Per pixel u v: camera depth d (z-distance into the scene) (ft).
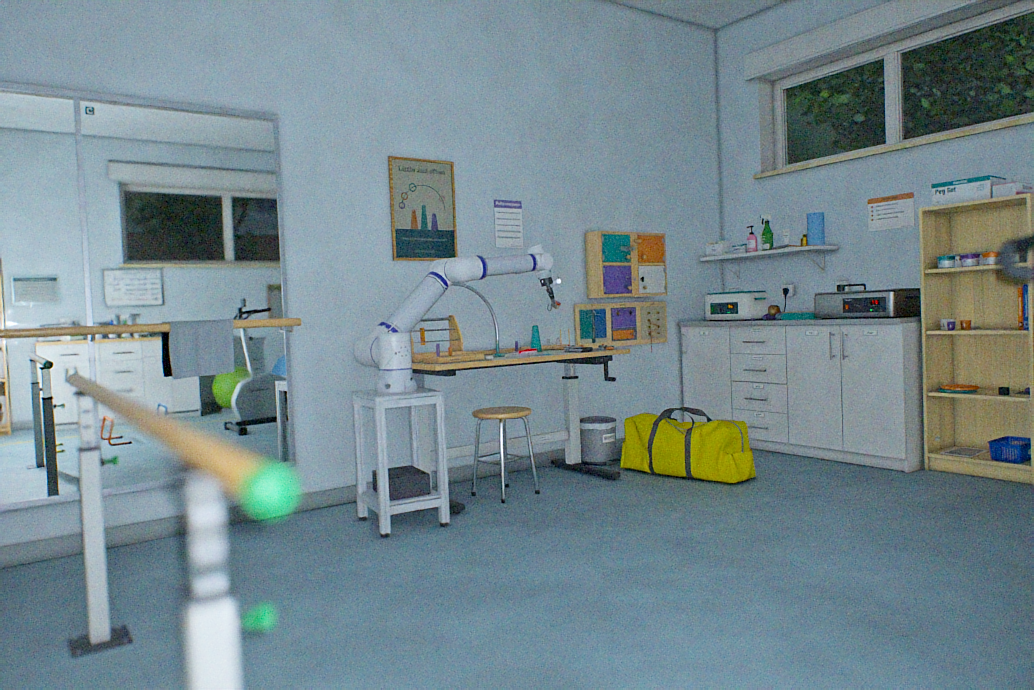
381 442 11.167
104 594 7.839
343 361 13.417
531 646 7.354
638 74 17.529
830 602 8.123
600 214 16.875
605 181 16.957
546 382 16.023
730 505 12.208
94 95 11.105
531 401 15.798
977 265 13.553
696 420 18.045
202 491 3.328
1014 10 14.037
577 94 16.480
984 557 9.313
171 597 9.095
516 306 15.568
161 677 7.024
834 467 14.664
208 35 12.089
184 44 11.884
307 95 13.023
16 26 10.618
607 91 16.980
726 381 17.239
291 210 12.871
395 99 13.979
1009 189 12.768
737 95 18.600
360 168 13.588
